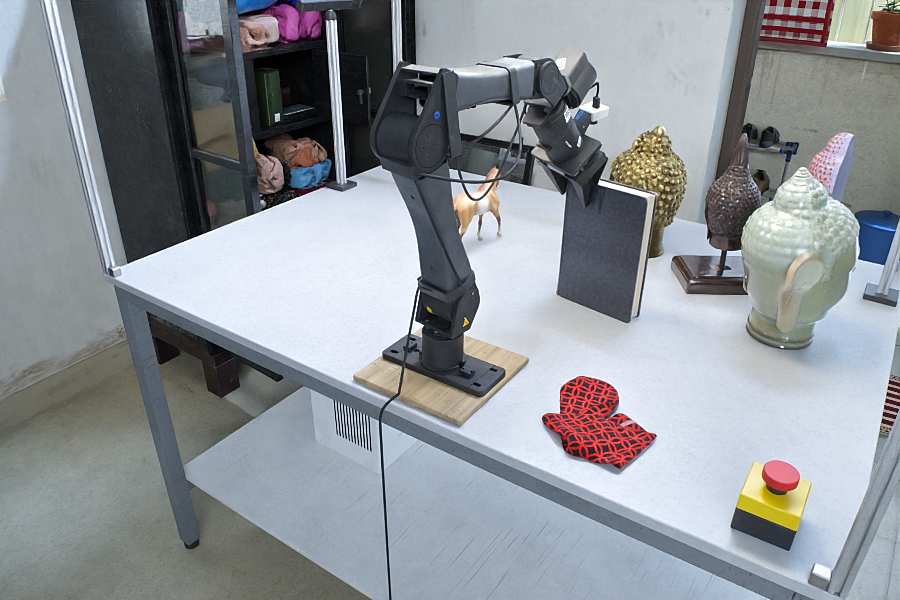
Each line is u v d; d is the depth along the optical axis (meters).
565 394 1.015
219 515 1.850
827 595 0.706
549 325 1.203
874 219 3.013
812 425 0.955
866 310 1.255
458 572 1.411
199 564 1.701
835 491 0.839
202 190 1.999
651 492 0.841
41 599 1.593
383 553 1.454
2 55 1.848
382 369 1.060
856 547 0.670
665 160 1.362
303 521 1.532
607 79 1.954
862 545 0.661
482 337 1.166
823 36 2.850
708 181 1.967
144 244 2.226
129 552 1.729
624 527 0.848
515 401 1.007
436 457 1.726
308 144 2.449
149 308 1.342
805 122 3.223
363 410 1.063
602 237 1.182
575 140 1.078
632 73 1.905
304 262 1.428
